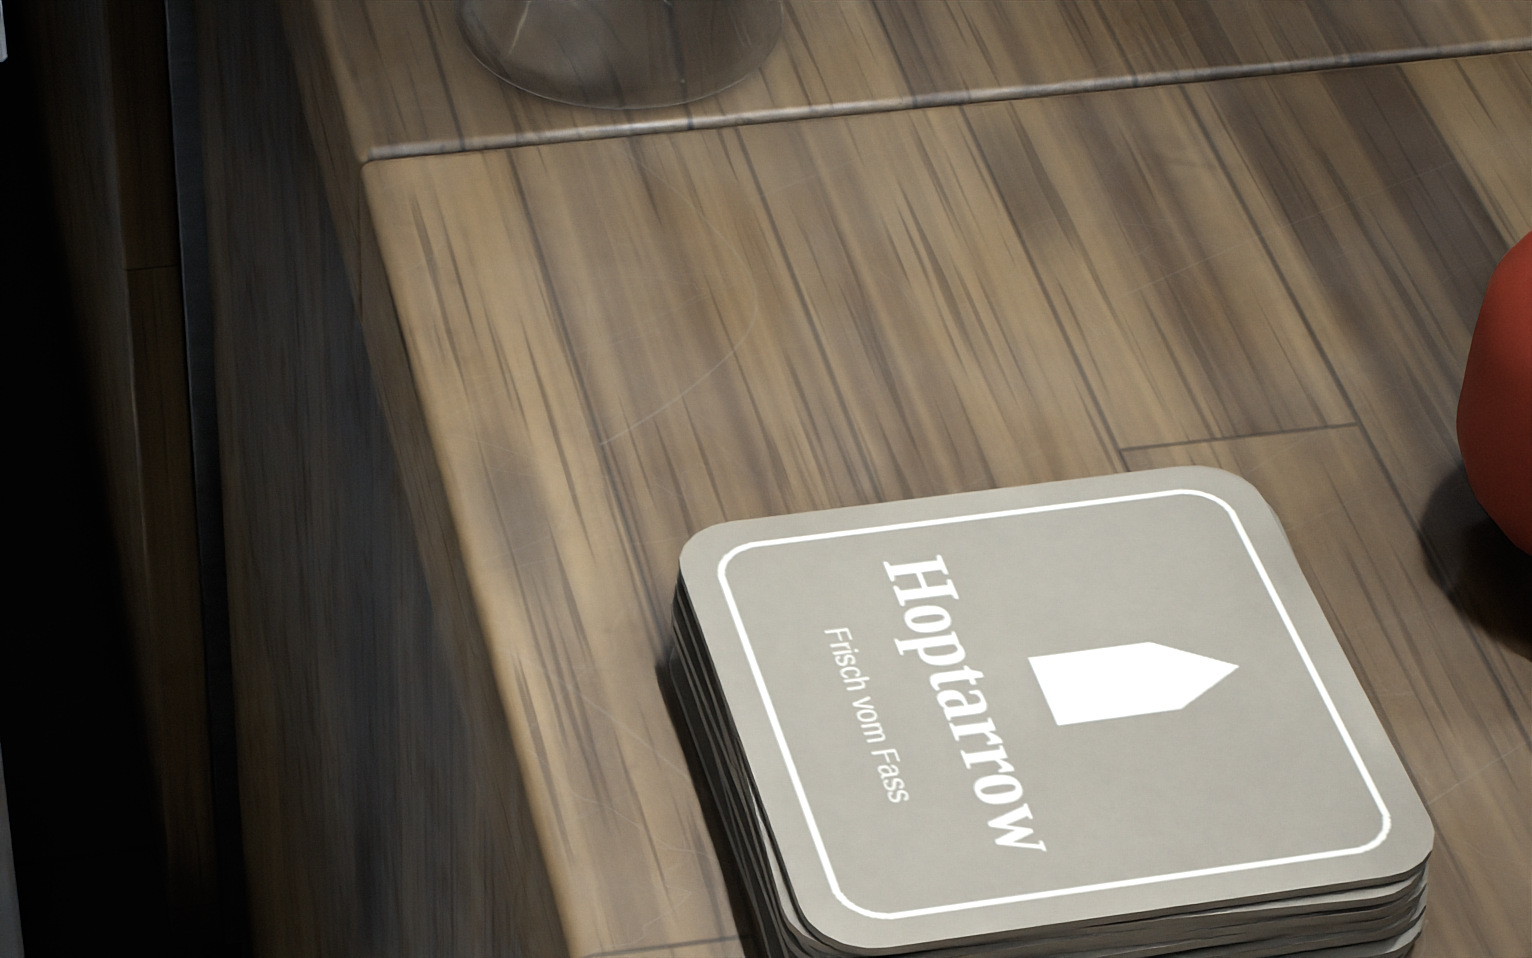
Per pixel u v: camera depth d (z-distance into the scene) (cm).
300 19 77.6
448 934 98.0
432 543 67.3
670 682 61.6
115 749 196.4
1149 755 57.8
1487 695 61.8
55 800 193.7
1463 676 62.1
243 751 160.0
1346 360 67.7
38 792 194.1
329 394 110.1
